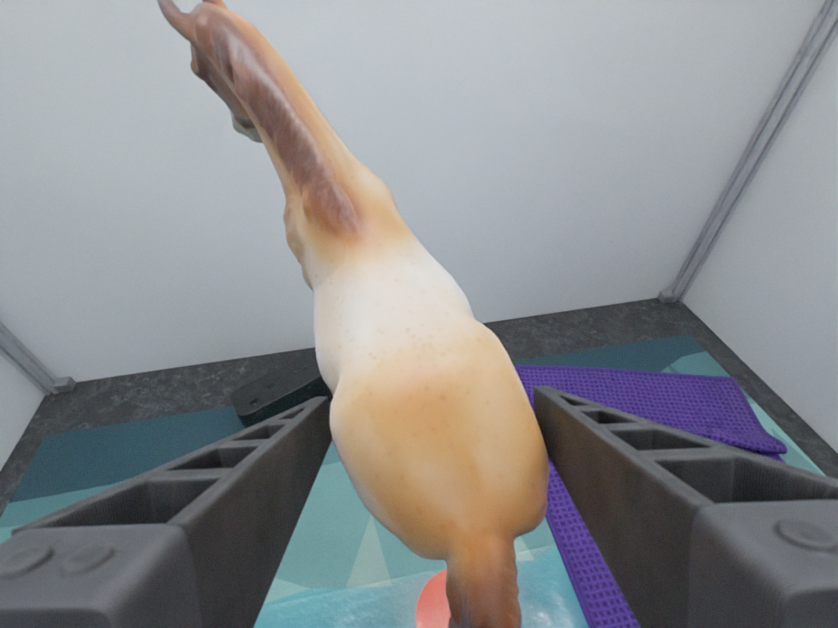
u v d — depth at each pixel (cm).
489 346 9.9
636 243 65.8
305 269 13.7
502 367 9.7
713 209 63.6
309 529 47.6
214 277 56.2
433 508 8.8
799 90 50.7
